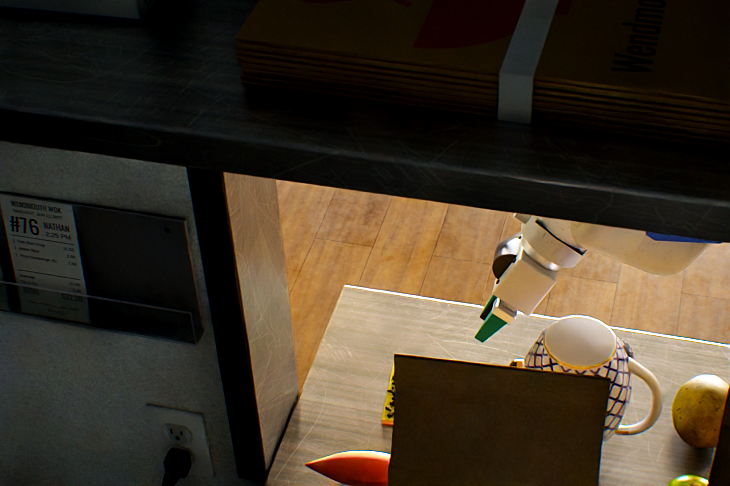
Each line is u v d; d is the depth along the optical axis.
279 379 1.483
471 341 1.631
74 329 1.411
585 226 1.285
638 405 1.542
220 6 0.874
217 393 1.420
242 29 0.789
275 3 0.811
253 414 1.422
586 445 1.192
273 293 1.408
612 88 0.733
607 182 0.719
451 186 0.745
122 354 1.418
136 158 0.795
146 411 1.476
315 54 0.773
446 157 0.741
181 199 1.236
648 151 0.739
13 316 1.423
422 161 0.740
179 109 0.785
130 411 1.484
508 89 0.750
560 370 1.358
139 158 0.794
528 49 0.761
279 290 1.429
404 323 1.659
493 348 1.620
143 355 1.410
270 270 1.385
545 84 0.742
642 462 1.478
